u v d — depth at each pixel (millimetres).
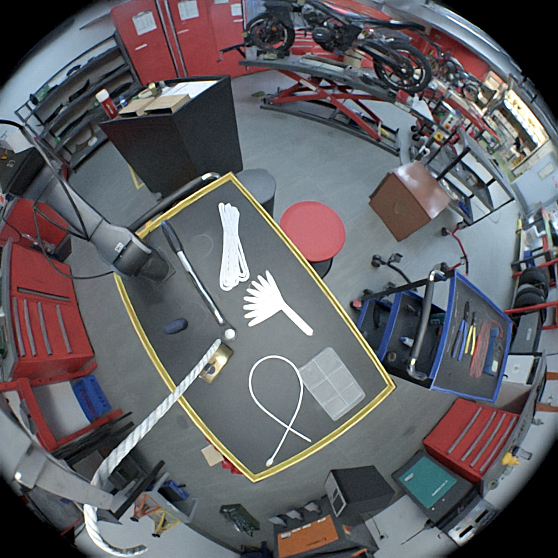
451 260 1364
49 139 1074
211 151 878
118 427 1039
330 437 351
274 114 1759
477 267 1351
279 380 395
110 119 597
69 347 899
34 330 641
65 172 1550
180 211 487
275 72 2160
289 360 405
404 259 1360
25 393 395
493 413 519
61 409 753
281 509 876
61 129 1138
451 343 400
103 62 743
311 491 933
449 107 656
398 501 723
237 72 1968
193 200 495
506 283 1306
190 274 422
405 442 1005
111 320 1253
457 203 1296
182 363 401
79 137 1526
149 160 867
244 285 442
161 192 1269
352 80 1027
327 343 412
